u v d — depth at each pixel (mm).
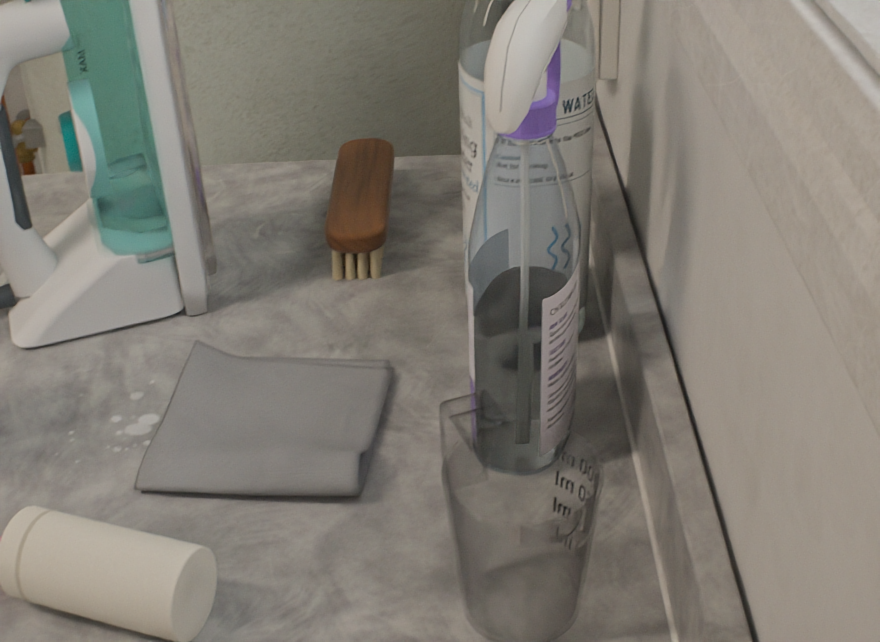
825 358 381
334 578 588
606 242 758
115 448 678
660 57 655
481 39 1148
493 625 543
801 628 413
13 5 691
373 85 1054
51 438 687
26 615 569
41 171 1696
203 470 639
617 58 812
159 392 723
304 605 573
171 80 721
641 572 584
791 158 352
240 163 1056
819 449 390
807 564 406
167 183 742
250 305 803
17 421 702
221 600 577
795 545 421
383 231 811
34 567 546
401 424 690
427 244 864
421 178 953
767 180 380
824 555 386
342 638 555
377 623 562
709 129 541
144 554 539
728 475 528
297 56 1009
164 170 738
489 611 538
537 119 552
